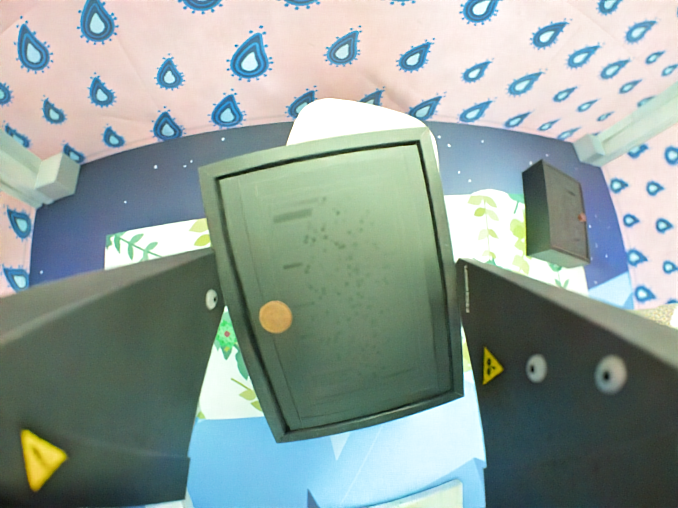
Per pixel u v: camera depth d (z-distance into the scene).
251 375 0.086
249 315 0.089
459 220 0.250
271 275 0.085
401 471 0.194
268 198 0.082
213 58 0.150
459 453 0.204
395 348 0.092
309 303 0.087
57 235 0.183
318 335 0.088
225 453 0.176
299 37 0.151
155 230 0.204
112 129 0.178
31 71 0.075
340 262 0.087
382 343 0.091
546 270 0.258
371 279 0.088
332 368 0.090
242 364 0.195
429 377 0.095
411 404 0.095
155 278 0.050
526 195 0.267
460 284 0.095
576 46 0.142
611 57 0.139
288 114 0.235
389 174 0.086
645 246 0.262
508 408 0.055
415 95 0.230
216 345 0.195
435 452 0.202
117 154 0.211
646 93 0.169
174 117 0.197
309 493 0.178
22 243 0.158
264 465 0.179
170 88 0.163
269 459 0.181
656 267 0.241
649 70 0.131
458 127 0.278
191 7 0.104
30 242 0.172
